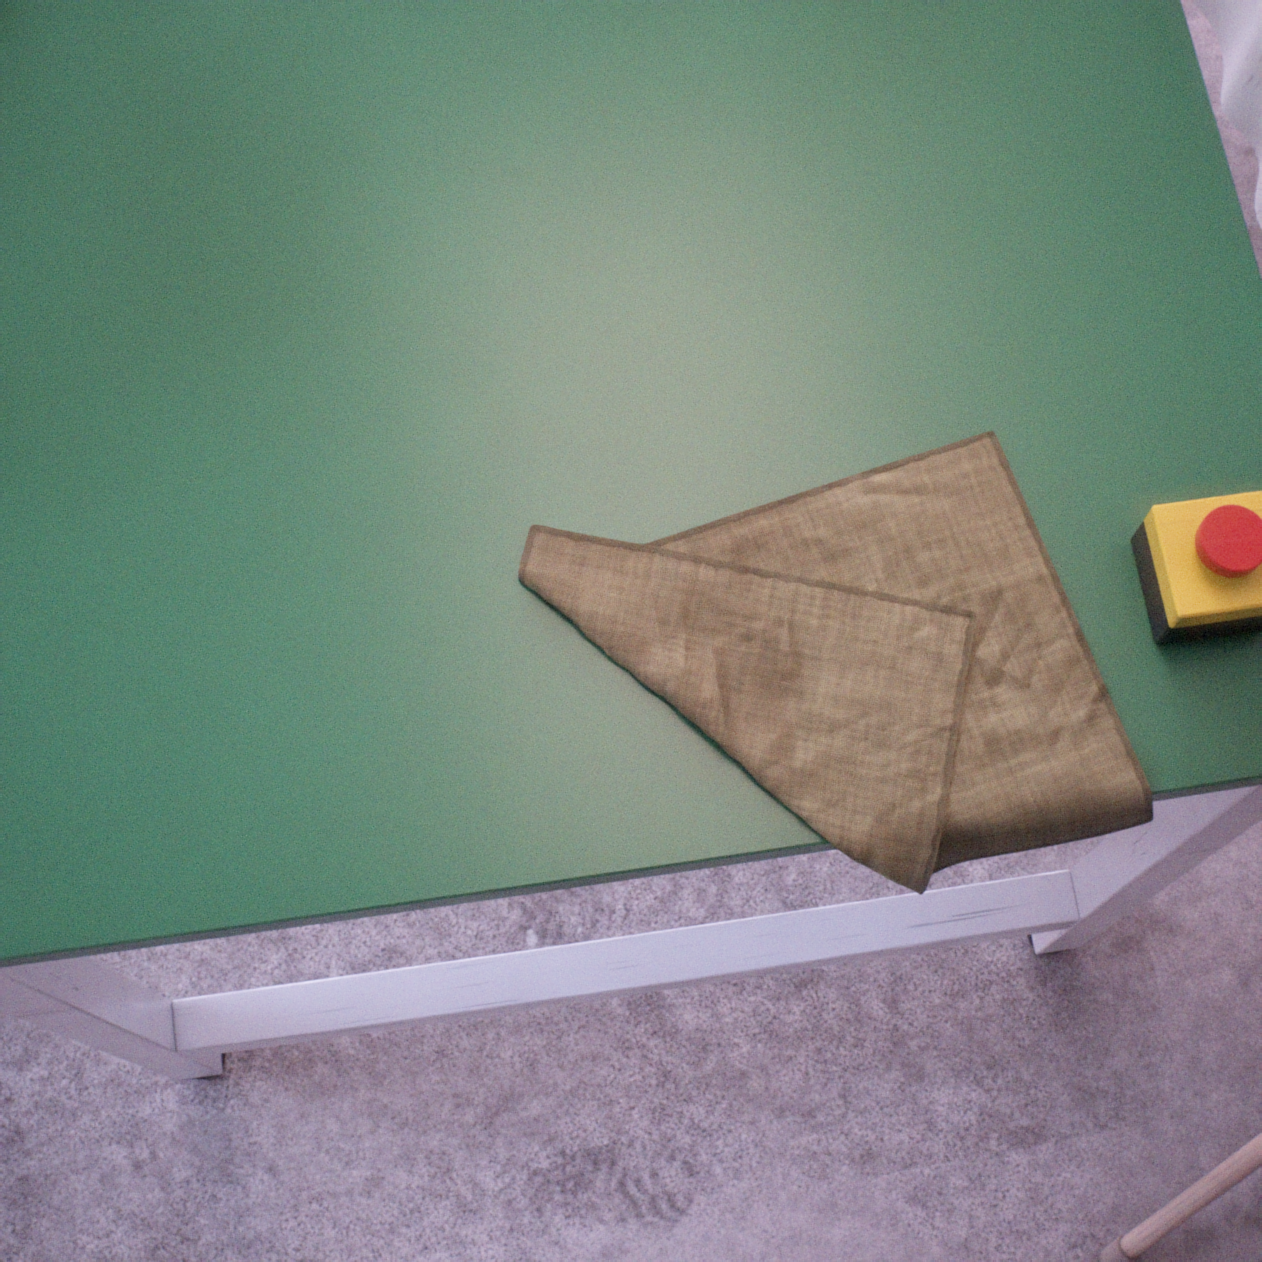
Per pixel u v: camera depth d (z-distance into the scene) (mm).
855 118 1251
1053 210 1232
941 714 1129
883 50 1267
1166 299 1213
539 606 1150
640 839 1109
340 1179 1827
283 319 1207
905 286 1215
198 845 1107
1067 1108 1848
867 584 1154
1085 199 1234
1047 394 1193
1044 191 1236
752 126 1249
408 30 1271
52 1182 1824
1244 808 1271
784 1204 1821
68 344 1202
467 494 1172
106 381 1194
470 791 1117
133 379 1194
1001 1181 1828
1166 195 1236
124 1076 1855
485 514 1168
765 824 1111
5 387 1193
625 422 1186
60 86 1259
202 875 1101
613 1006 1877
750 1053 1864
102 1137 1837
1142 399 1192
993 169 1241
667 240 1224
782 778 1112
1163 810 1401
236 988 1881
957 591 1153
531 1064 1860
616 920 1902
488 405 1189
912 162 1242
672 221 1228
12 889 1098
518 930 1899
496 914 1904
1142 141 1248
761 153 1243
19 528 1165
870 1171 1830
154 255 1220
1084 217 1230
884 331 1205
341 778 1119
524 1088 1853
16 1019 1870
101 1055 1861
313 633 1145
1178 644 1144
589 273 1217
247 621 1147
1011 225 1228
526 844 1107
